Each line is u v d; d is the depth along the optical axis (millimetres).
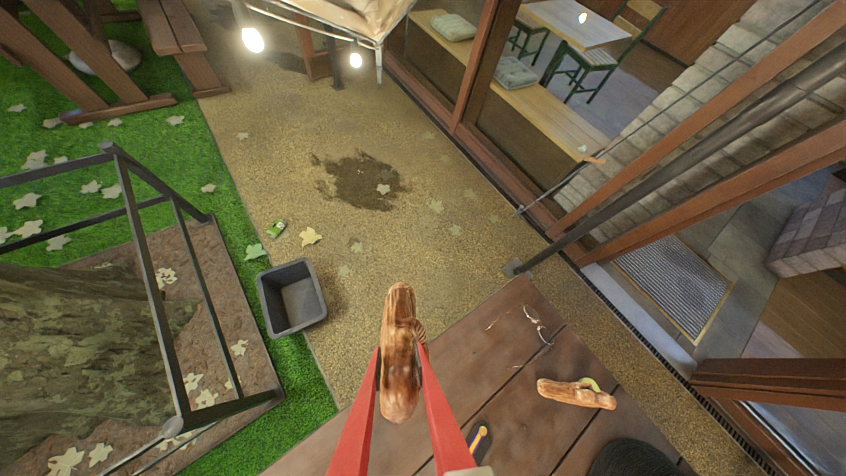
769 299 1829
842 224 1793
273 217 1556
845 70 466
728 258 1968
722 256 1969
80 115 1641
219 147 1754
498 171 1918
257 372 1150
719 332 1634
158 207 1488
